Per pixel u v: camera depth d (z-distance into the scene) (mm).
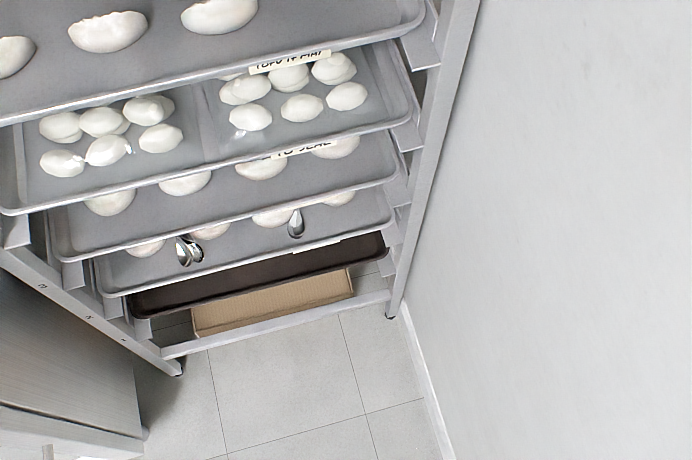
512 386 755
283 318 1260
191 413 1369
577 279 507
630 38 359
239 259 977
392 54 733
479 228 727
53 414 856
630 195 400
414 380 1395
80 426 935
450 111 662
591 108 420
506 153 588
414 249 1041
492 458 947
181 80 542
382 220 1001
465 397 1026
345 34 584
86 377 1009
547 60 463
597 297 480
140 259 978
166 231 834
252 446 1343
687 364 385
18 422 753
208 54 575
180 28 587
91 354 1059
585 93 423
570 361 562
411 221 920
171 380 1396
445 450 1278
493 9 535
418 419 1364
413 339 1350
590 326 505
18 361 793
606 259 452
